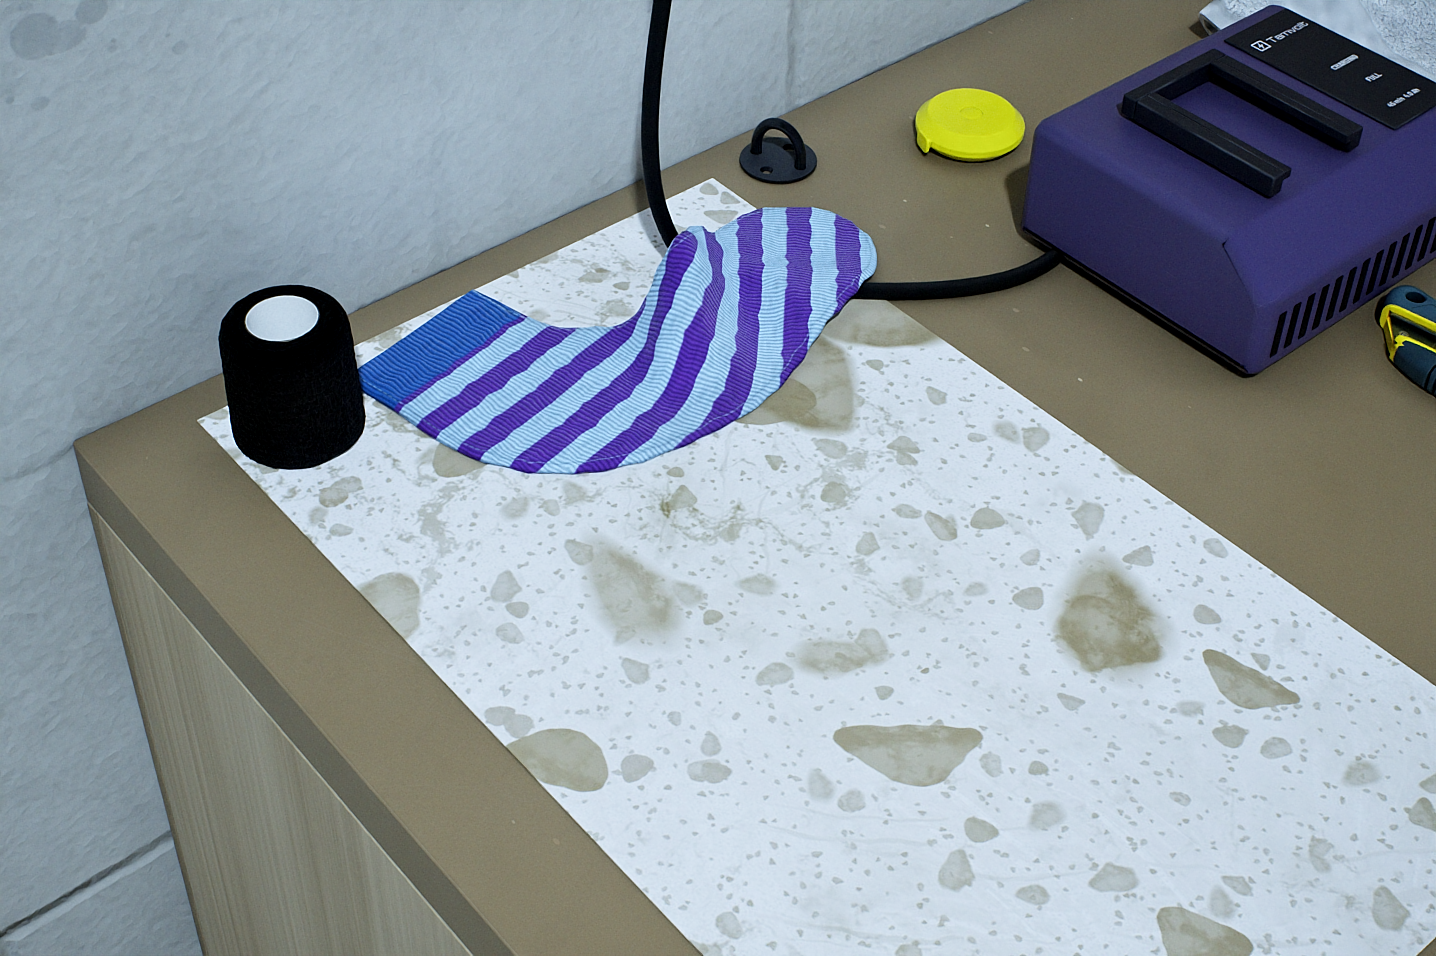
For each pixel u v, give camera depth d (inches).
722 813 24.15
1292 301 29.84
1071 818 24.21
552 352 30.48
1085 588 27.14
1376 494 28.74
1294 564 27.63
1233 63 32.22
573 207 33.70
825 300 31.16
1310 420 29.94
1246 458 29.27
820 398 30.03
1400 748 25.14
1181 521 28.18
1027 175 34.71
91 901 34.46
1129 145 31.12
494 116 31.43
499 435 29.02
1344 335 31.51
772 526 27.92
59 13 25.48
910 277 32.41
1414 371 30.48
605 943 22.77
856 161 34.92
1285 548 27.86
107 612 31.29
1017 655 26.19
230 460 28.76
